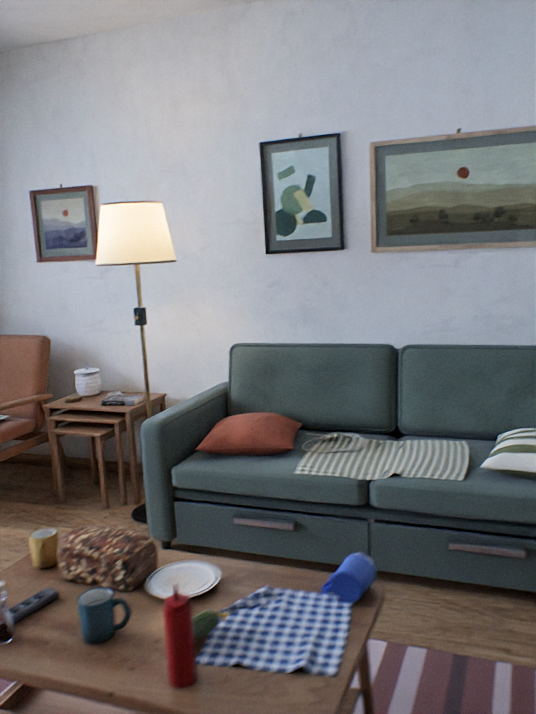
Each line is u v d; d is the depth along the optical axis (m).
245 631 1.482
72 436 4.105
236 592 1.651
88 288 3.868
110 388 3.936
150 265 3.689
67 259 3.856
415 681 1.984
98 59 3.583
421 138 3.025
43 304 4.008
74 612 1.599
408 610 2.372
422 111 3.027
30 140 3.835
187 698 1.274
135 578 1.675
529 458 2.361
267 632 1.473
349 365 3.060
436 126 3.016
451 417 2.889
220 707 1.244
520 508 2.274
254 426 2.836
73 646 1.461
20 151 3.874
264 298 3.473
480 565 2.392
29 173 3.878
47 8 3.173
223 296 3.558
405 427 2.988
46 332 4.037
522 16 2.816
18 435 3.622
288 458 2.751
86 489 3.749
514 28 2.834
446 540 2.422
